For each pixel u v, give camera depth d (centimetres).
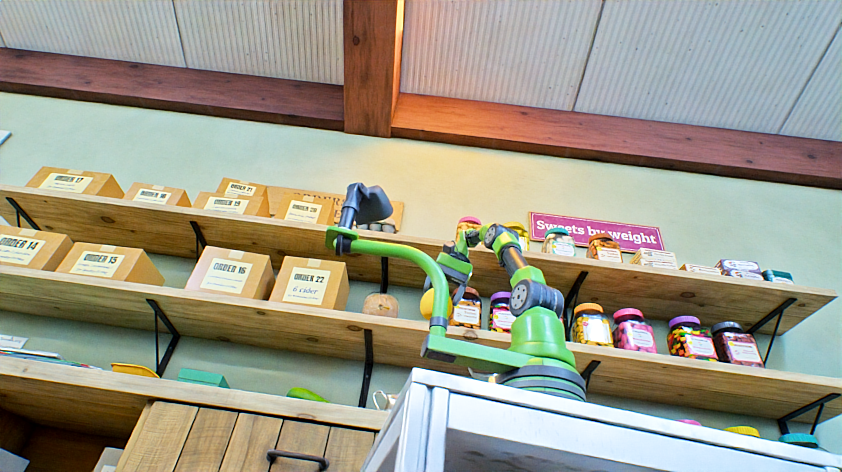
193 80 247.5
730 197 220.3
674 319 158.1
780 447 51.1
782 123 238.4
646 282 159.4
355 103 226.5
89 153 219.3
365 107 227.1
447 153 230.7
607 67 231.0
